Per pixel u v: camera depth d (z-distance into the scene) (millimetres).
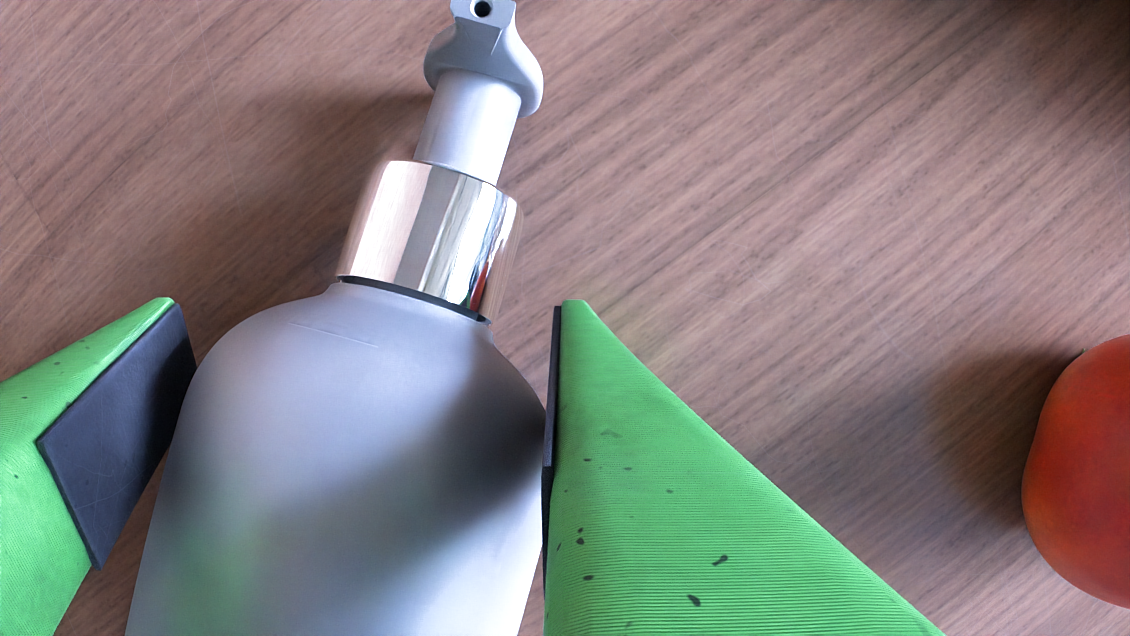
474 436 102
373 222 118
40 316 152
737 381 154
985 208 148
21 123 146
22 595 77
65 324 152
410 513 96
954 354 153
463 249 118
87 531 91
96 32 143
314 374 98
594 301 151
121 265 150
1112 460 119
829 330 152
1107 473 119
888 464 156
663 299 151
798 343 152
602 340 104
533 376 153
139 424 105
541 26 144
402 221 116
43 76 144
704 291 151
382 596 94
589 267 150
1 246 149
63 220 149
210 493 96
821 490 157
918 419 155
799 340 152
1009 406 154
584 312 112
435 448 98
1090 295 151
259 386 98
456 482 99
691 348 153
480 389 106
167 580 96
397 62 145
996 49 144
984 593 161
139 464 105
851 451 156
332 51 144
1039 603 162
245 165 147
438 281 116
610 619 60
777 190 148
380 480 95
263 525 93
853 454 156
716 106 146
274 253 150
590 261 150
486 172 127
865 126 146
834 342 152
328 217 149
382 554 94
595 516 72
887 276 150
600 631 59
